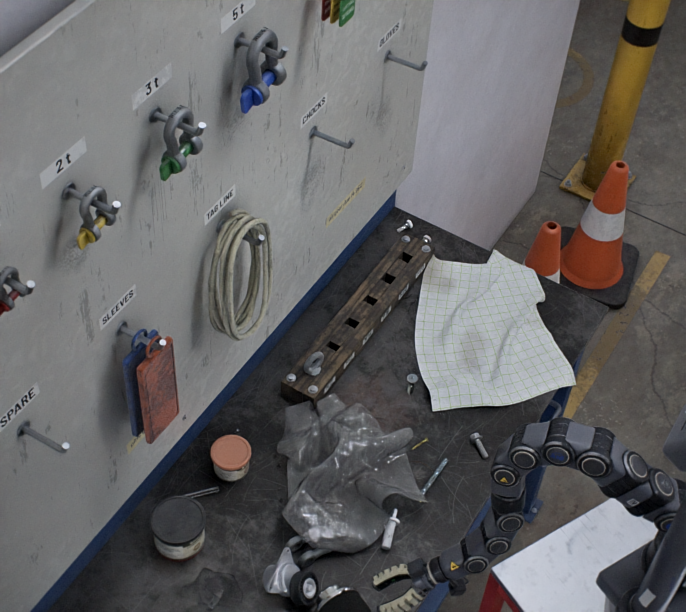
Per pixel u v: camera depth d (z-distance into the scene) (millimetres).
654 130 4402
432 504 2367
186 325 2079
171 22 1620
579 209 4121
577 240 3814
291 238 2318
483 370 2581
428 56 2668
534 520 3338
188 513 2239
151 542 2279
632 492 1890
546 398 2546
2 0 1379
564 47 3658
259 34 1763
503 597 2287
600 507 2378
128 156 1674
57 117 1490
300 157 2187
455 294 2713
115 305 1827
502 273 2761
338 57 2140
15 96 1401
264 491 2364
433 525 2337
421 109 2781
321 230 2437
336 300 2684
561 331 2665
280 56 1767
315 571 2261
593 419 3567
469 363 2591
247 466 2365
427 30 2462
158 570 2244
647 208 4143
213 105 1821
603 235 3740
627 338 3771
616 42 4720
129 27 1540
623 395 3629
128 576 2232
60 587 2182
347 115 2292
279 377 2541
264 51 1779
